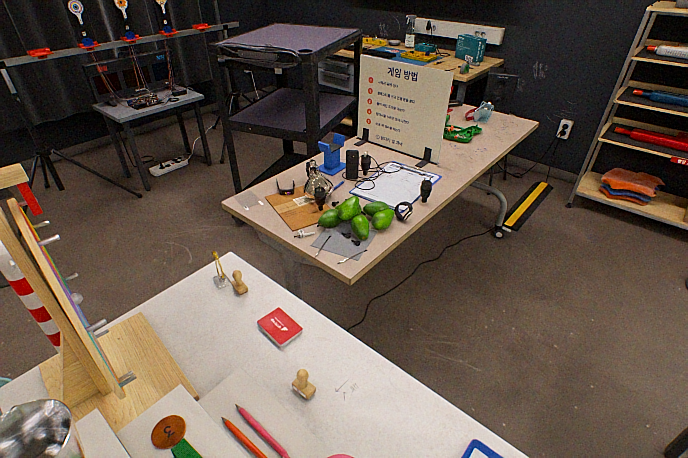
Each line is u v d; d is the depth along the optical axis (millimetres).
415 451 716
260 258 2240
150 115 2637
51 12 2644
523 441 1425
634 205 2421
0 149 2927
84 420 535
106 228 2474
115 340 892
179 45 3394
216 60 1934
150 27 3151
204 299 1017
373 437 736
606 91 2531
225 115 2101
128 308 1940
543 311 1920
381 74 1598
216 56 1921
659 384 1606
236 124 2111
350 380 830
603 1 2339
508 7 2679
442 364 1683
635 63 2333
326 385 821
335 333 929
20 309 1936
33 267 590
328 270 1127
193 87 3885
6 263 901
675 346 1755
